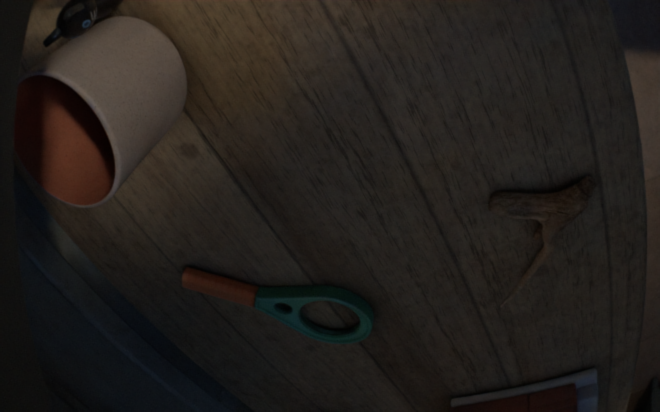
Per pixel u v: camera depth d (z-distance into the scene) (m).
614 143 0.218
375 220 0.286
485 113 0.226
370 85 0.229
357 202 0.279
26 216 0.349
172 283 0.372
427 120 0.236
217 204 0.302
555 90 0.209
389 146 0.250
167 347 0.470
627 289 0.283
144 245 0.347
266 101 0.246
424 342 0.358
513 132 0.229
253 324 0.386
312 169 0.270
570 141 0.224
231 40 0.226
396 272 0.312
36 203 0.369
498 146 0.237
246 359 0.430
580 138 0.222
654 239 1.182
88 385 0.361
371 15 0.206
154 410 0.422
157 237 0.337
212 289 0.340
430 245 0.290
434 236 0.285
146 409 0.413
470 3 0.192
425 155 0.249
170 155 0.283
